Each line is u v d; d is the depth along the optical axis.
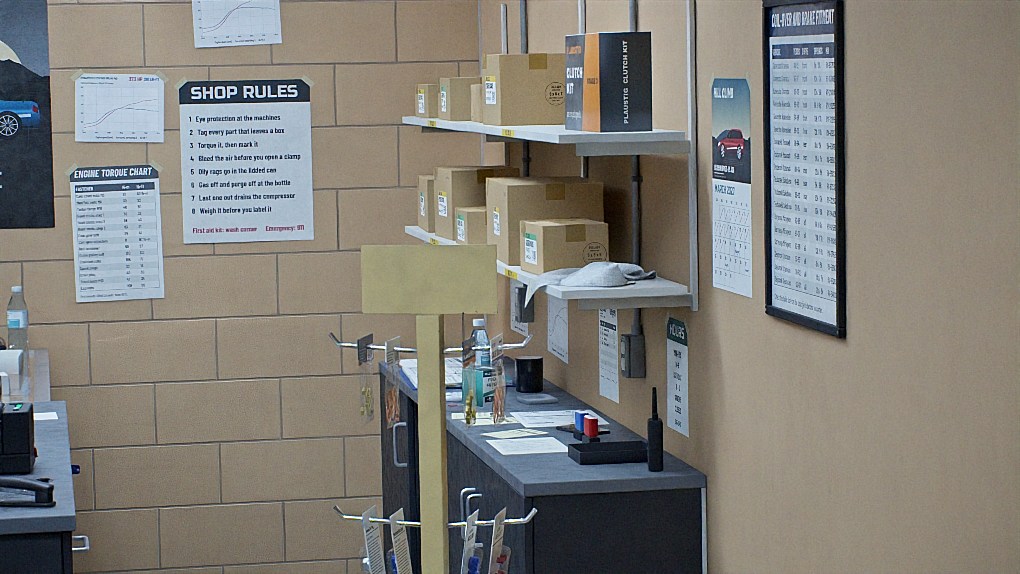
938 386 4.121
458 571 6.458
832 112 4.609
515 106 6.329
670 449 5.916
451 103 7.005
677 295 5.606
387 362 3.987
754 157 5.137
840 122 4.552
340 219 8.210
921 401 4.204
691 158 5.578
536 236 5.900
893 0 4.273
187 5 8.064
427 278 4.001
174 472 8.175
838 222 4.567
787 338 4.952
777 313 4.964
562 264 5.863
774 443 5.065
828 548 4.736
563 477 5.585
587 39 5.628
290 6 8.125
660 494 5.578
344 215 8.211
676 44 5.731
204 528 8.208
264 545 8.248
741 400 5.296
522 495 5.561
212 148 8.113
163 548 8.188
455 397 6.870
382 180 8.225
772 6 4.933
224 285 8.157
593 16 6.573
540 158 7.334
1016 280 3.775
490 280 3.981
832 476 4.697
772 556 5.107
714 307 5.484
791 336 4.925
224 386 8.183
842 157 4.558
